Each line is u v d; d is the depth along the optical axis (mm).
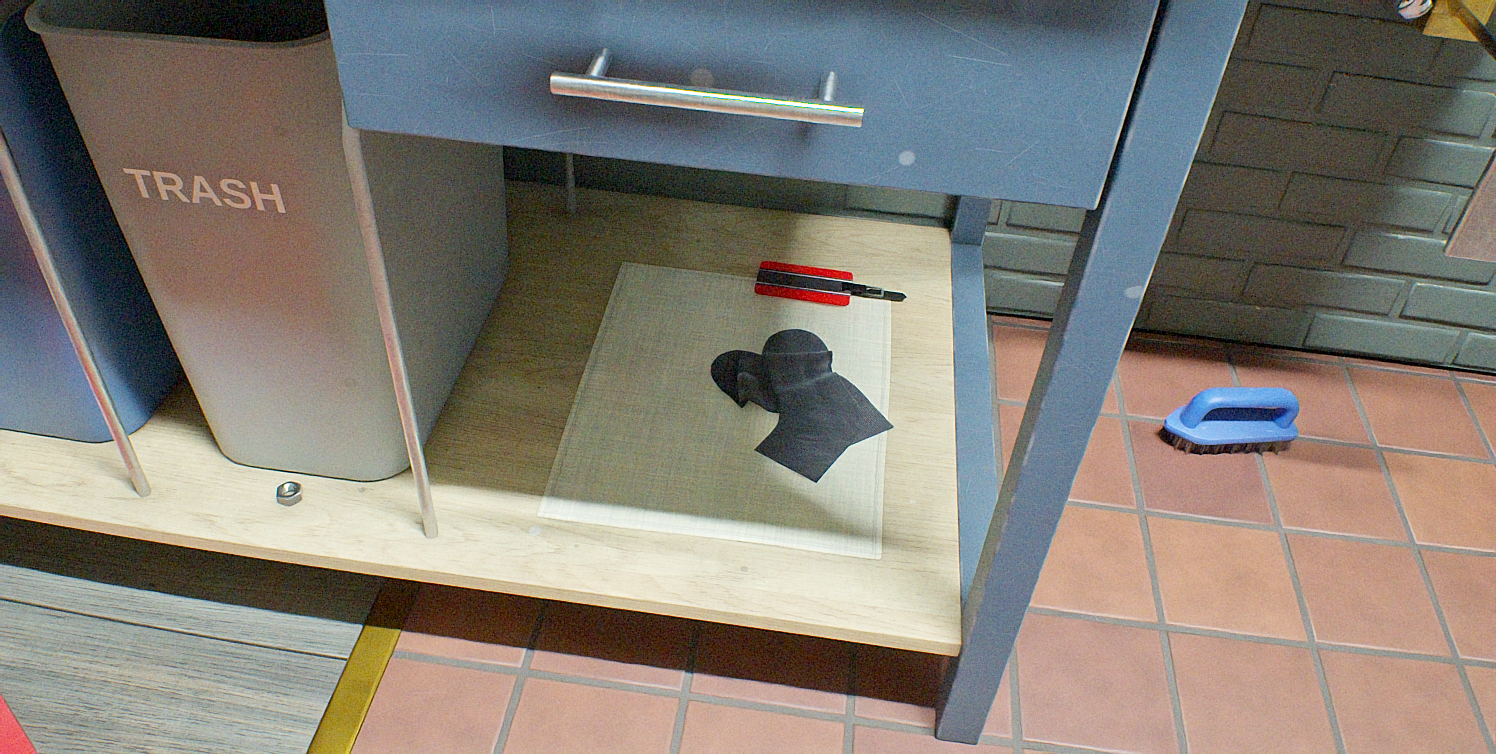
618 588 981
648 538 1025
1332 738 1054
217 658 1068
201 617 1102
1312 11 1203
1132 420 1381
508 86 647
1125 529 1246
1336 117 1282
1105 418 1381
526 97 650
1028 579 872
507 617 1120
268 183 823
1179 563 1212
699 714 1048
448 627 1108
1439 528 1265
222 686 1045
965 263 1376
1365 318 1458
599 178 1472
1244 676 1106
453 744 1014
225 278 897
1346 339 1478
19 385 1032
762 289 1305
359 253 882
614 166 1457
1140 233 655
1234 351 1494
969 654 946
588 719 1039
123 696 1029
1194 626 1150
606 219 1413
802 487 1080
